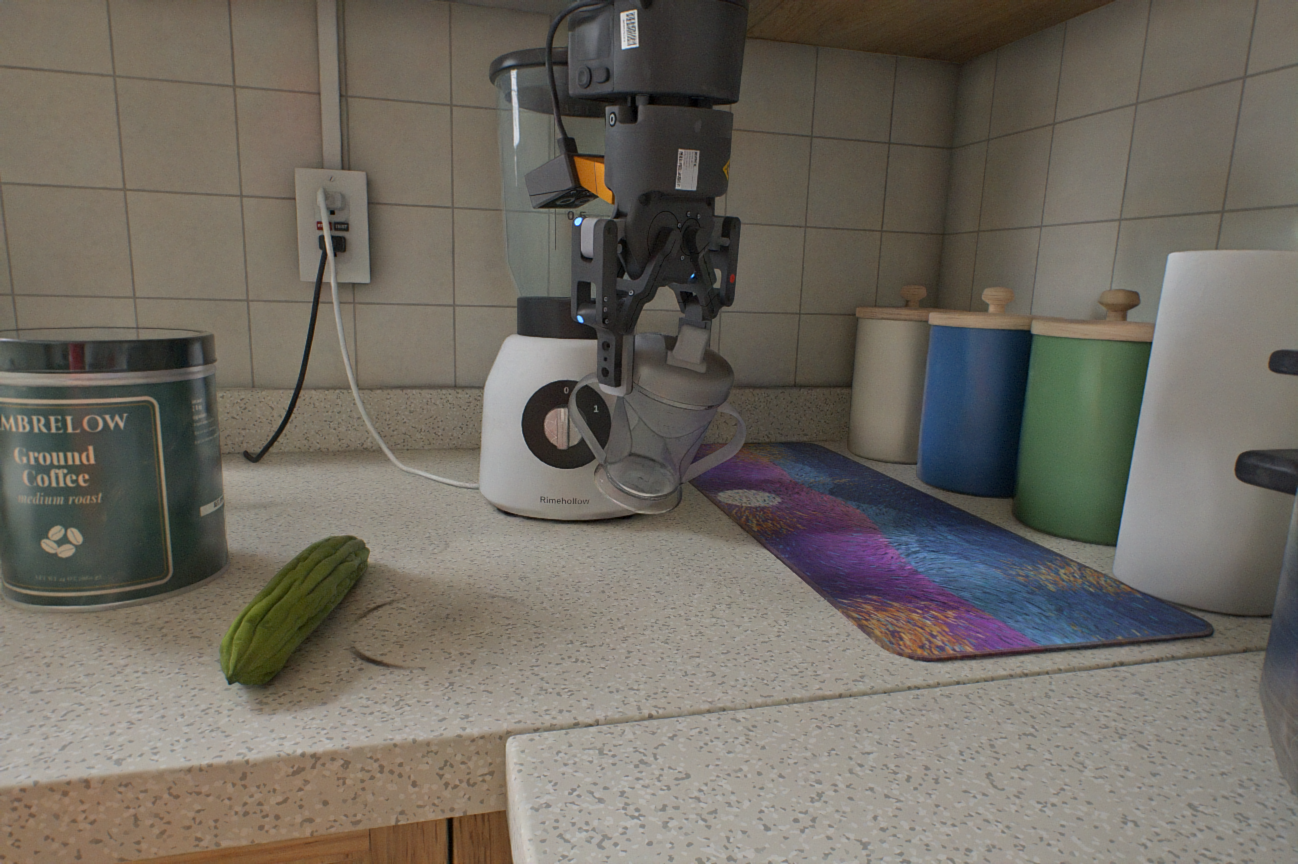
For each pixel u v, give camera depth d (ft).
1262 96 2.159
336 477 2.599
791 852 0.939
